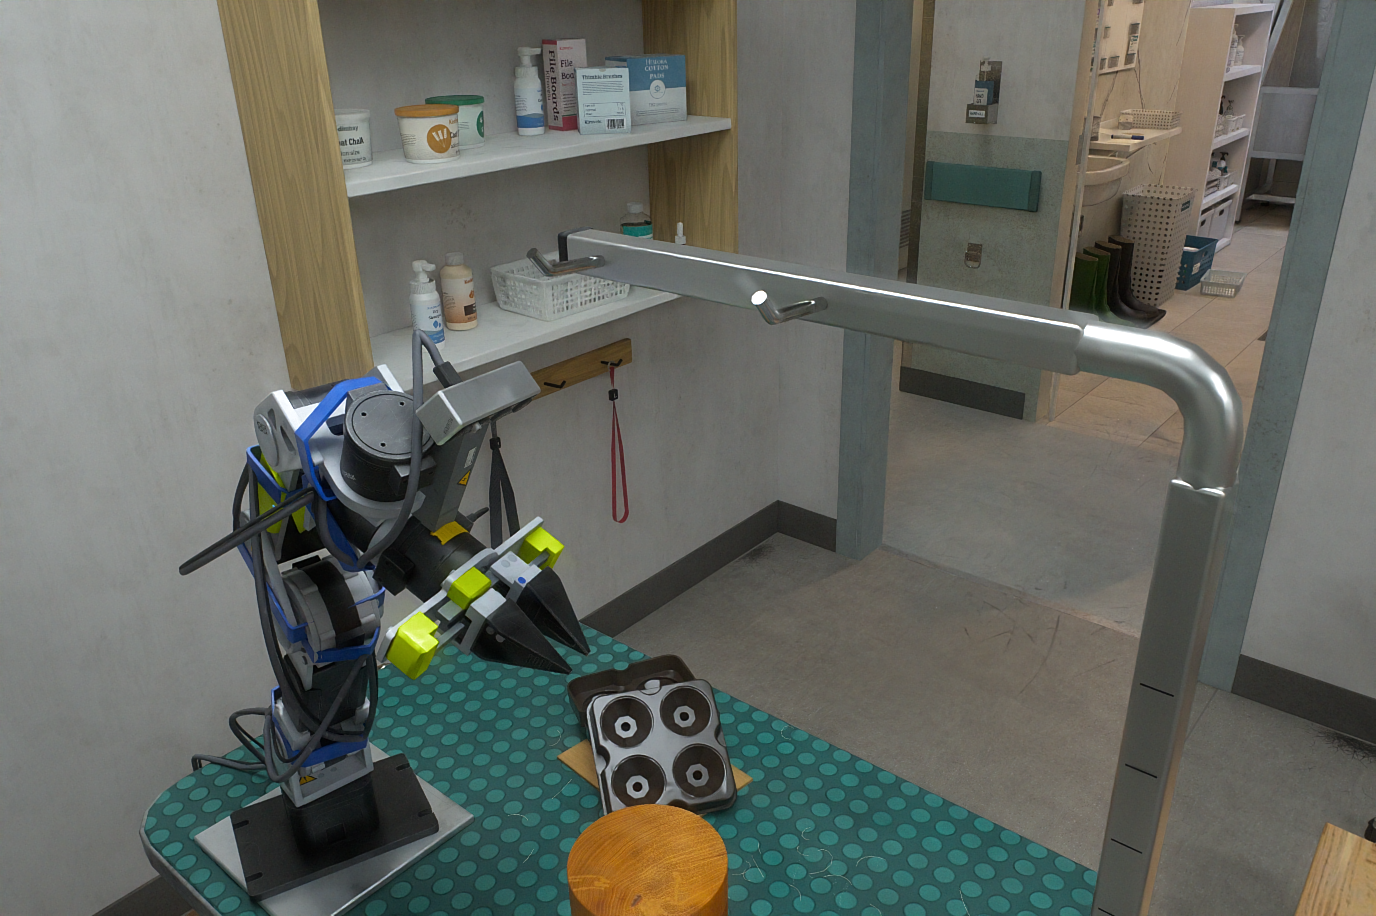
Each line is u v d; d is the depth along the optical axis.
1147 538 3.228
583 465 2.548
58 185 1.527
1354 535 2.242
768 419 3.124
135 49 1.560
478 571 0.681
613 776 1.067
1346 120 2.000
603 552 2.689
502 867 1.026
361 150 1.734
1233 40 6.033
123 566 1.741
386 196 1.947
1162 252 5.711
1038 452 3.825
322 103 1.539
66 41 1.489
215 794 1.128
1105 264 4.998
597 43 2.247
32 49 1.460
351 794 1.019
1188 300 5.539
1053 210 3.758
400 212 1.978
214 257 1.729
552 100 2.112
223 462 1.831
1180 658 0.501
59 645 1.693
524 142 1.980
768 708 2.515
